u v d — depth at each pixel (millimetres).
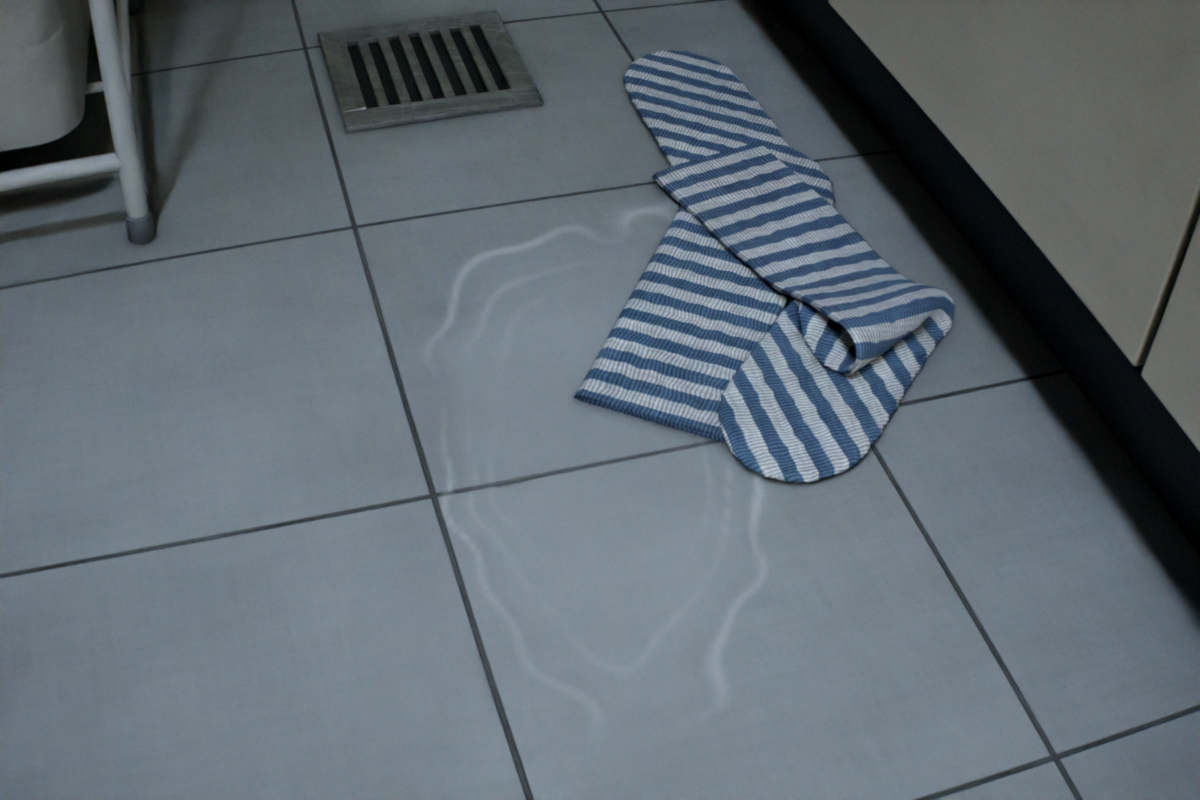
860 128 851
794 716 543
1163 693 557
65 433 630
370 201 770
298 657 550
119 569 575
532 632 566
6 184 684
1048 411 677
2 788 494
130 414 642
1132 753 535
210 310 698
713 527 612
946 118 652
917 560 604
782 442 646
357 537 597
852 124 854
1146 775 527
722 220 761
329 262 730
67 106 701
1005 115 602
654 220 770
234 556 585
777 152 819
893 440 657
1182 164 491
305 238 744
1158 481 636
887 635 574
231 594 570
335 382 665
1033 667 565
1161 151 501
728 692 550
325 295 710
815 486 633
